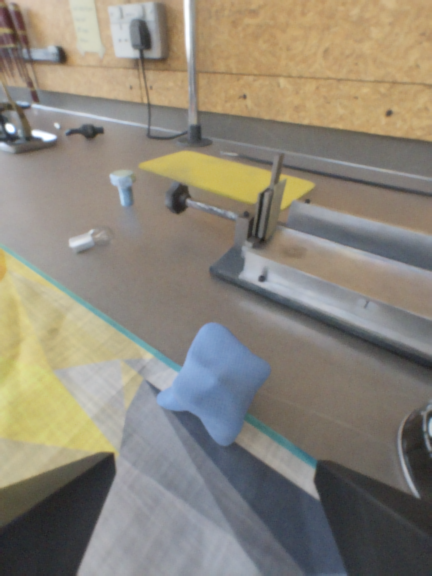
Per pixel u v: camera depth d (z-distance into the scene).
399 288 0.205
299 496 0.121
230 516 0.115
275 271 0.211
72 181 0.422
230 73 0.575
